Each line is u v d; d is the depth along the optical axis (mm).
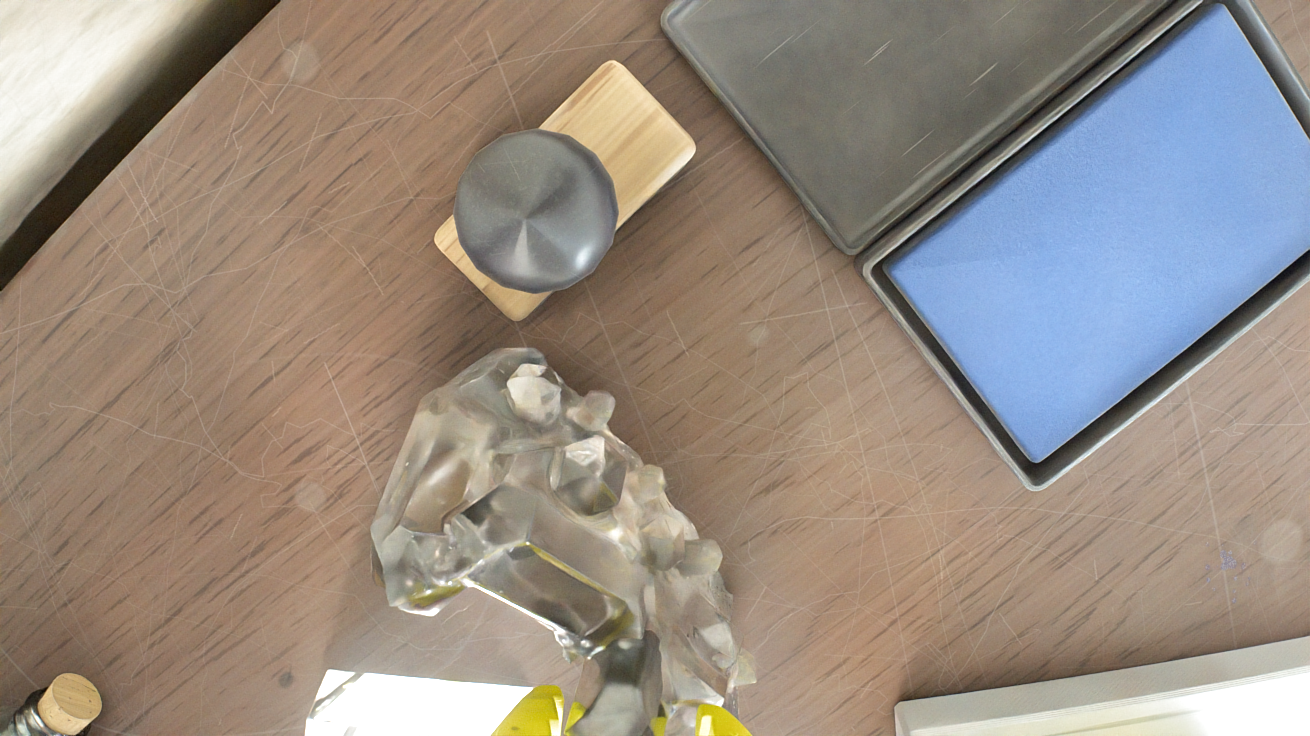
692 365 254
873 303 249
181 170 244
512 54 236
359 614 272
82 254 249
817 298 249
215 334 254
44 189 274
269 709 280
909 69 233
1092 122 224
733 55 233
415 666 276
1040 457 243
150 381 257
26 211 277
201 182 245
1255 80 221
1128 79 222
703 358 253
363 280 250
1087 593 267
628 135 221
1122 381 238
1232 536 263
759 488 261
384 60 237
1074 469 259
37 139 243
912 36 231
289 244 248
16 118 225
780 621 270
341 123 241
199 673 278
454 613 271
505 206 175
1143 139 225
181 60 273
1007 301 234
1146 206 228
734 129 240
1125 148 225
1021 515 262
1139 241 230
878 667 273
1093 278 233
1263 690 255
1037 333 236
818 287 248
